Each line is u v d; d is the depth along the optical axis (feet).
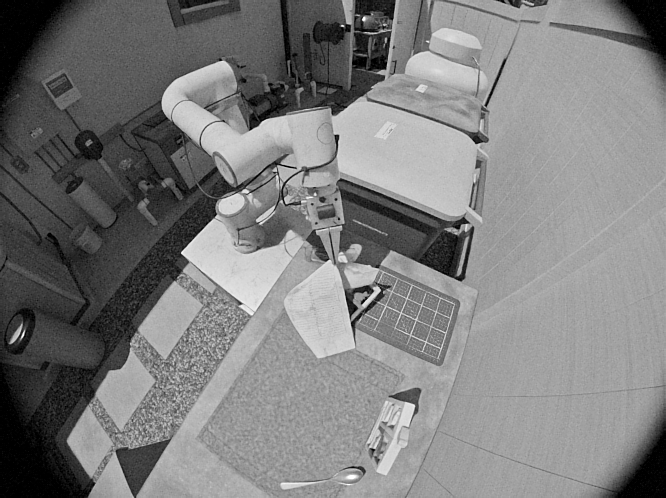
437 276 2.363
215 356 4.362
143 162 6.681
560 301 1.441
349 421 1.603
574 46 1.926
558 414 0.940
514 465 0.995
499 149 4.980
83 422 2.963
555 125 2.324
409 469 1.383
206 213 6.484
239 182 1.308
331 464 1.402
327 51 10.247
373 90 3.933
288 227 3.090
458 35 4.100
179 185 6.706
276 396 1.686
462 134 3.147
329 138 1.233
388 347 1.965
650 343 0.585
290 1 8.479
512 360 1.722
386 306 2.165
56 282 3.505
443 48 4.440
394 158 2.611
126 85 5.109
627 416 0.532
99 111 4.728
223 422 1.520
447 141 2.925
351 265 1.880
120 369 3.851
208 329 4.670
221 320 4.811
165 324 4.604
